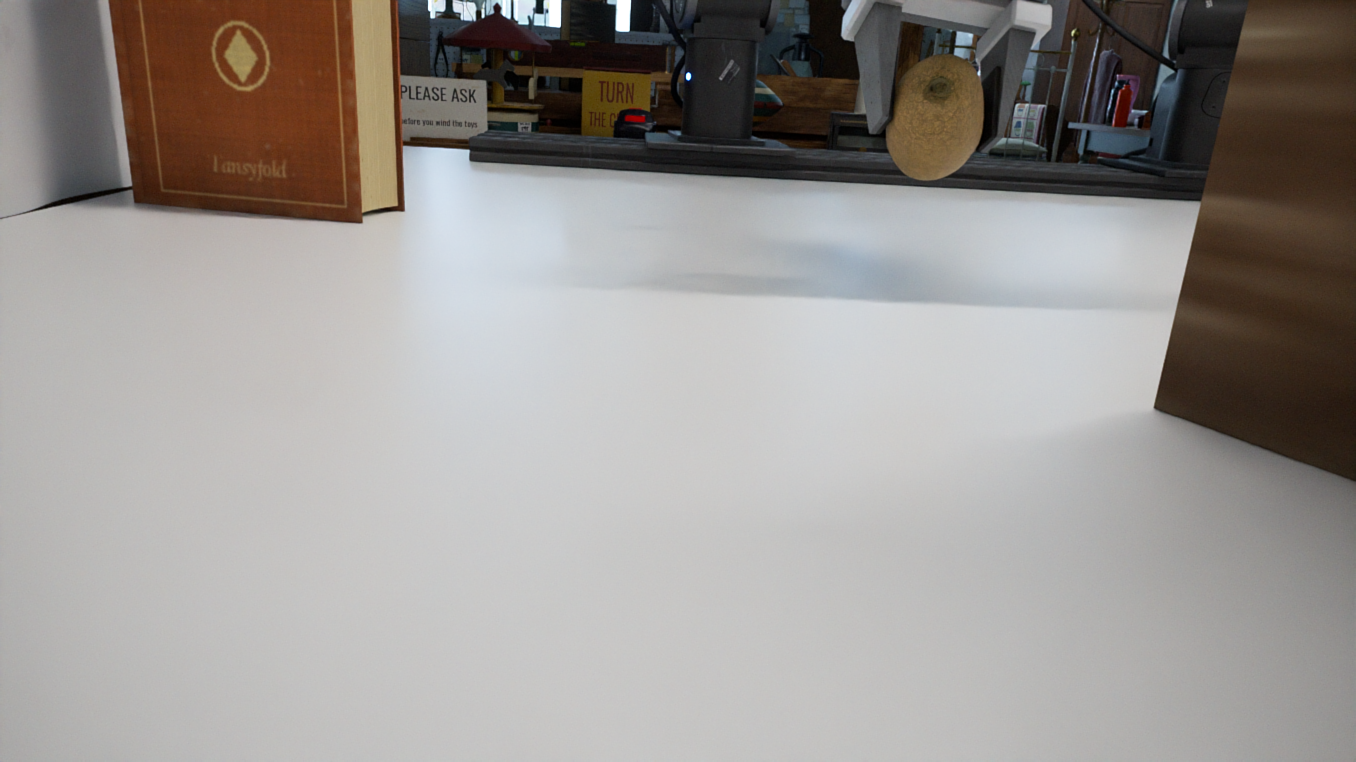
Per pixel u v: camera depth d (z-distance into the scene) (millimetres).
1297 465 223
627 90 1793
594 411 230
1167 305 394
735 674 131
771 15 805
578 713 121
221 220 453
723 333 308
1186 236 608
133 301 302
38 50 460
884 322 336
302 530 164
